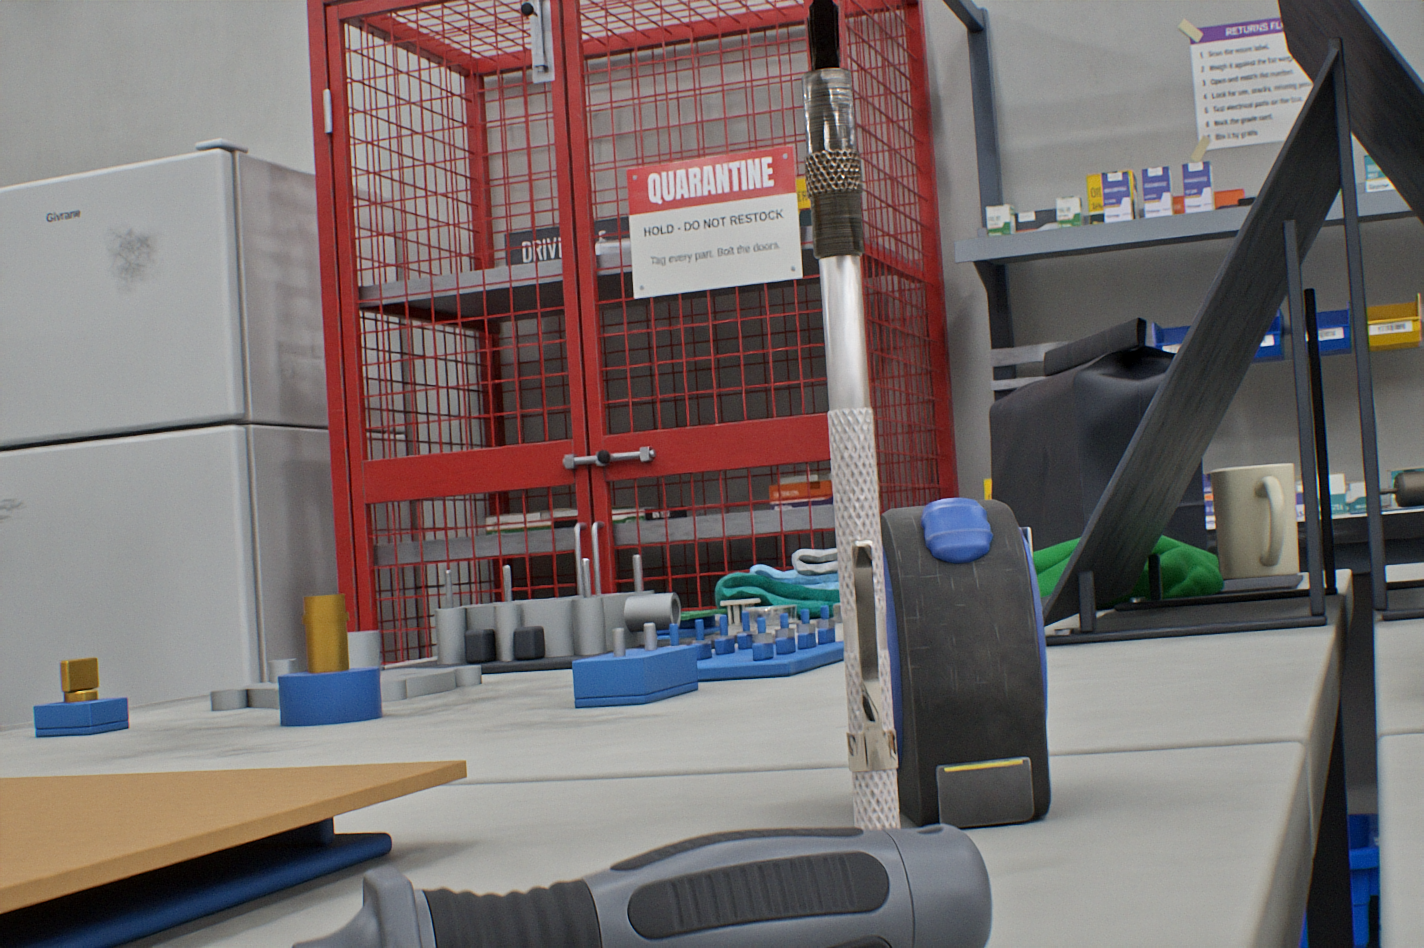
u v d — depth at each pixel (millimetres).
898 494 4196
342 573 3746
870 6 4159
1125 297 4055
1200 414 1388
